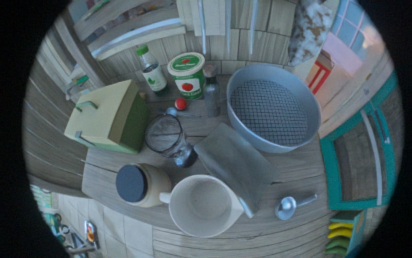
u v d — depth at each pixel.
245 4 0.232
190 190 0.289
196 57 0.340
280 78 0.425
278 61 0.412
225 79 0.474
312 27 0.104
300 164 0.309
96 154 0.354
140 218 0.260
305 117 0.373
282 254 0.673
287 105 0.401
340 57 0.632
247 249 0.770
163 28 0.298
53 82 0.290
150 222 0.256
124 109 0.269
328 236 0.600
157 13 0.269
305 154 0.321
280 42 0.333
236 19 0.283
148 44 0.353
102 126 0.223
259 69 0.417
